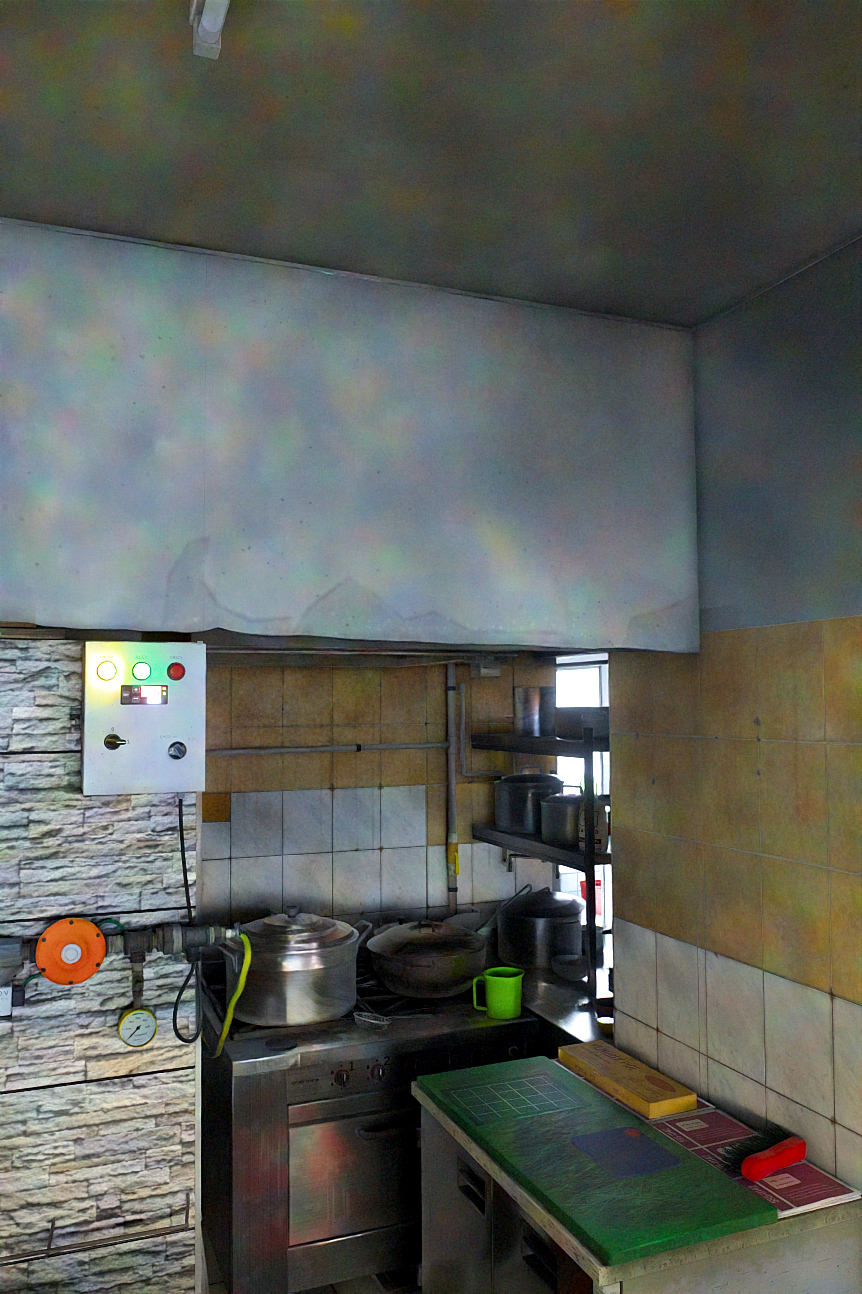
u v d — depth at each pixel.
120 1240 1.788
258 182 1.792
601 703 6.217
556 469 2.347
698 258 2.114
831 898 2.049
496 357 2.304
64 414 1.938
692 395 2.509
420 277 2.202
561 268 2.160
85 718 1.676
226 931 1.826
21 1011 1.749
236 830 3.937
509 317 2.323
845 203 1.878
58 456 1.930
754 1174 1.980
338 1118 2.918
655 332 2.477
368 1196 2.925
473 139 1.660
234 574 2.046
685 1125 2.261
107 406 1.970
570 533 2.352
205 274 2.058
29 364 1.919
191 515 2.020
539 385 2.343
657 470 2.455
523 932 3.727
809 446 2.130
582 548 2.362
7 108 1.557
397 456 2.197
